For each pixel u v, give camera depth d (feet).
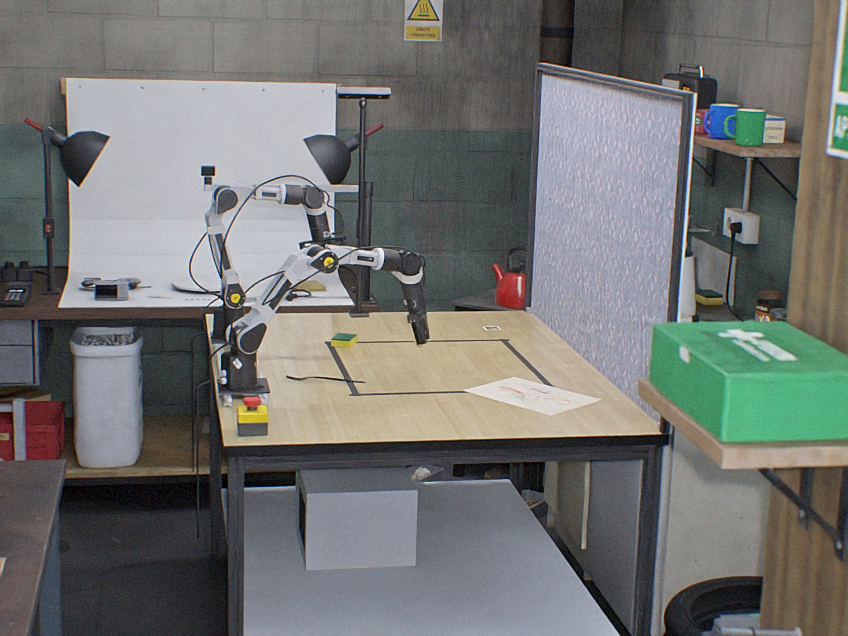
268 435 10.815
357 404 11.699
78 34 17.361
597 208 12.950
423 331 12.425
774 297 13.327
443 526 14.294
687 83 14.557
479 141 18.510
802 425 4.943
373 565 13.220
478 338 14.084
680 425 5.248
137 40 17.492
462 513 14.669
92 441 16.276
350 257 12.024
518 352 13.574
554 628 12.063
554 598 12.664
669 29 16.730
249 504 14.742
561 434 11.061
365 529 13.126
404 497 13.124
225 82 17.538
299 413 11.402
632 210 11.987
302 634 11.806
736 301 14.826
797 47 13.351
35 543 8.023
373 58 18.036
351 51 17.969
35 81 17.398
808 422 4.944
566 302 13.978
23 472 9.177
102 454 16.329
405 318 14.856
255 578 12.898
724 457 4.847
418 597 12.596
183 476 16.478
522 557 13.566
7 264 16.905
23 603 7.247
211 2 17.543
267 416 10.777
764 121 12.810
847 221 5.271
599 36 18.479
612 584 13.918
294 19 17.761
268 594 12.566
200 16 17.557
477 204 18.703
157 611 13.921
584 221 13.353
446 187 18.574
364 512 13.087
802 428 4.945
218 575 14.812
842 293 5.315
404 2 17.950
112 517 16.339
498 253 18.903
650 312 11.571
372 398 11.886
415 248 18.687
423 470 17.716
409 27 18.017
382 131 18.268
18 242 17.790
